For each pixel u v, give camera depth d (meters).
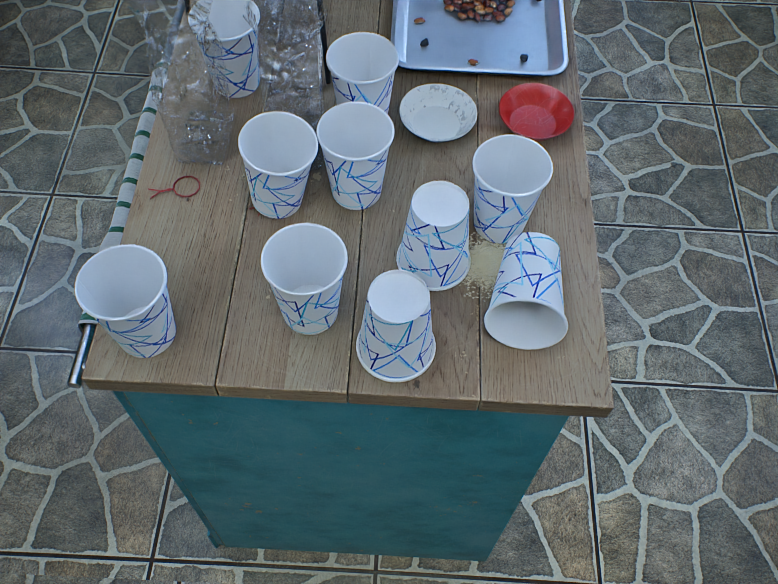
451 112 1.056
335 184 0.935
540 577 1.561
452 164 1.011
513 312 0.893
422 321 0.777
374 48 0.990
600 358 0.869
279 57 1.108
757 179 2.111
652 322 1.873
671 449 1.707
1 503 1.617
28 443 1.684
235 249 0.935
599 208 2.050
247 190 0.982
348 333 0.878
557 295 0.829
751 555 1.594
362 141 0.959
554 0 1.157
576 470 1.677
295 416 0.959
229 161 1.006
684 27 2.423
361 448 1.045
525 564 1.574
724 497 1.655
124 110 2.195
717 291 1.923
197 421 0.990
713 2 2.486
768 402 1.771
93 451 1.678
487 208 0.891
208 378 0.846
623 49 2.367
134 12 2.407
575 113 1.063
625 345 1.839
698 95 2.272
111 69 2.277
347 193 0.937
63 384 1.757
